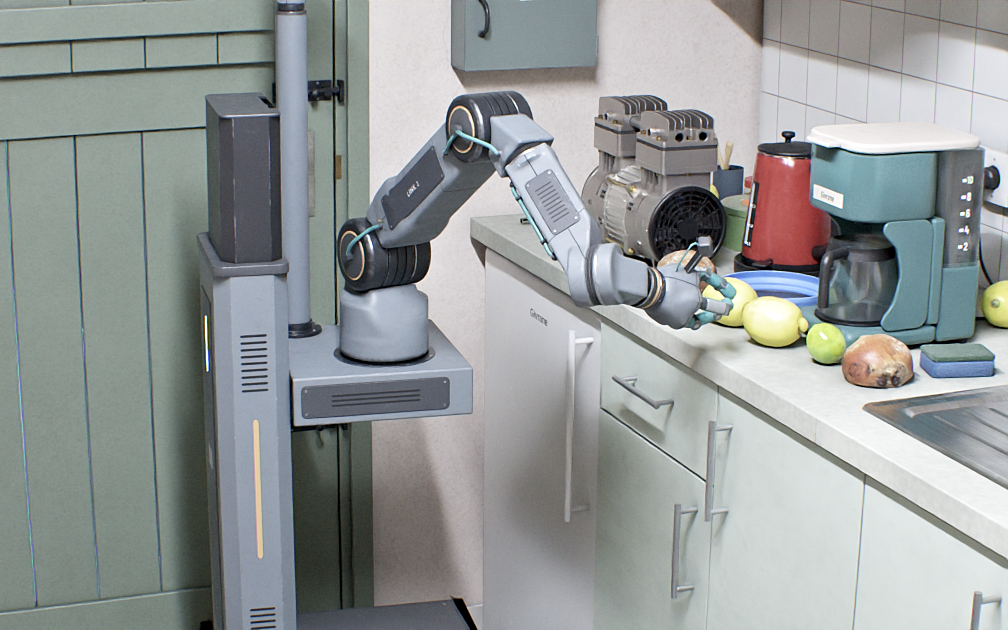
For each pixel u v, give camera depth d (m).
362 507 3.667
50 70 3.223
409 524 3.729
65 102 3.267
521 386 3.487
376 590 3.738
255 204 2.848
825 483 2.470
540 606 3.498
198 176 3.404
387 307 3.004
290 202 3.111
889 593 2.342
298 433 3.595
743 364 2.683
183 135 3.374
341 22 3.419
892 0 3.292
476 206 3.612
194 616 3.607
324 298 3.546
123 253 3.387
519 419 3.512
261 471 2.946
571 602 3.355
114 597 3.545
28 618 3.478
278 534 2.981
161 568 3.569
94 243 3.361
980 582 2.154
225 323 2.877
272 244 2.874
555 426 3.352
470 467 3.748
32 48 3.201
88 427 3.449
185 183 3.398
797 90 3.631
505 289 3.519
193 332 3.475
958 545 2.191
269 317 2.885
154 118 3.336
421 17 3.474
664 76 3.693
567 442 3.195
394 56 3.474
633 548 3.056
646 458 2.980
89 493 3.475
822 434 2.447
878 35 3.346
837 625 2.469
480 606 3.823
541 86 3.600
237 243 2.856
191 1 3.272
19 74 3.203
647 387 2.954
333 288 3.548
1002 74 3.014
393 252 2.977
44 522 3.455
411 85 3.501
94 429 3.448
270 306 2.881
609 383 3.087
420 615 3.370
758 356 2.723
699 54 3.710
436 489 3.732
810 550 2.521
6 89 3.221
